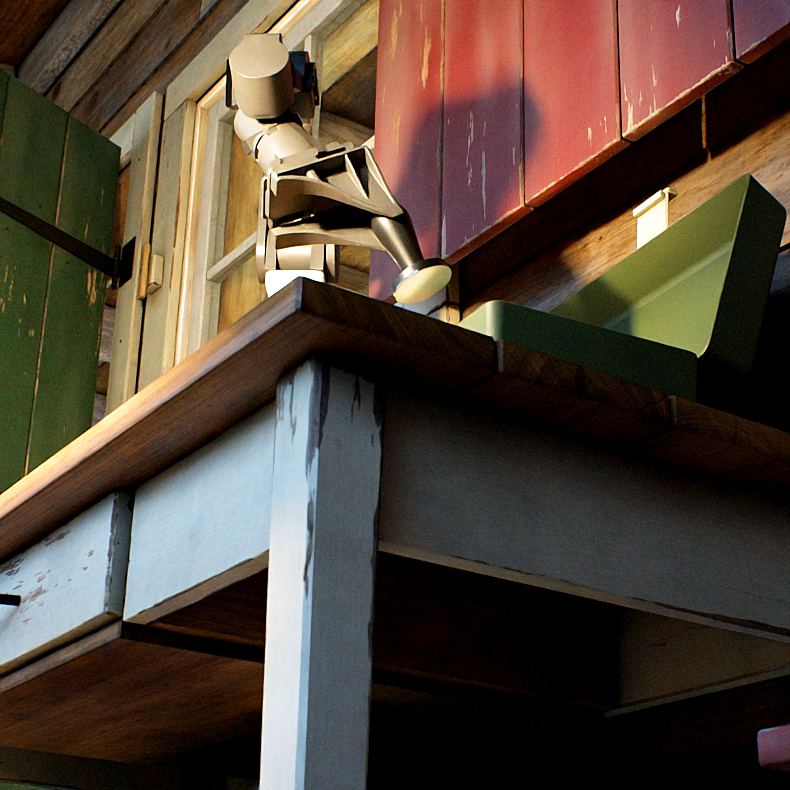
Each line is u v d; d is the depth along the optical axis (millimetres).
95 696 1462
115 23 3635
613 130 1663
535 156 1782
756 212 1441
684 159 1750
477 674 1419
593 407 1125
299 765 947
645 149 1818
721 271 1529
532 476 1141
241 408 1144
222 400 1131
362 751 972
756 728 1465
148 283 2924
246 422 1151
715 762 1510
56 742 1677
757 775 1458
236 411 1149
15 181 2957
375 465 1042
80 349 3014
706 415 1177
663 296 1620
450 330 1059
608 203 1851
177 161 3009
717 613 1204
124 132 3313
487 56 1927
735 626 1223
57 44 3833
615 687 1506
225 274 2843
